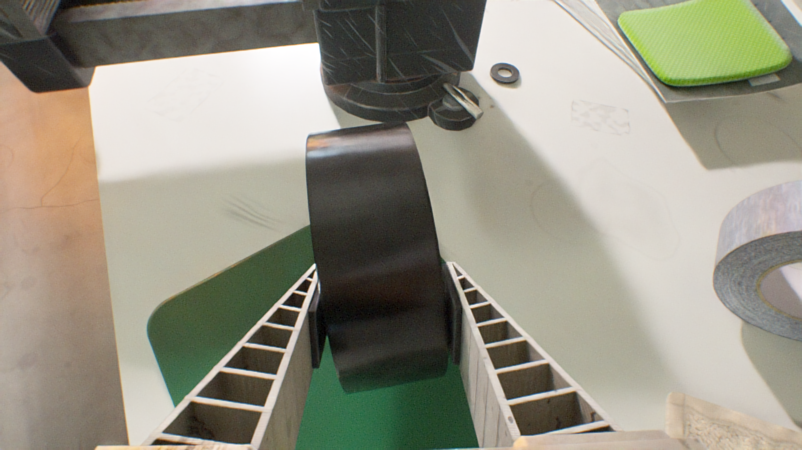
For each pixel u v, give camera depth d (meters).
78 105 1.644
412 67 0.329
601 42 0.425
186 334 0.250
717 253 0.251
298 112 0.356
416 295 0.122
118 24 0.272
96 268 1.270
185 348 0.245
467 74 0.390
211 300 0.262
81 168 1.475
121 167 0.319
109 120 0.345
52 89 0.288
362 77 0.327
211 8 0.277
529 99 0.374
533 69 0.397
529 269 0.283
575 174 0.329
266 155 0.329
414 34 0.306
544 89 0.382
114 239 0.285
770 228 0.215
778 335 0.260
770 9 0.378
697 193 0.323
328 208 0.123
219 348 0.246
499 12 0.447
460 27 0.308
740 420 0.231
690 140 0.354
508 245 0.293
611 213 0.310
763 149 0.351
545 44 0.419
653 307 0.271
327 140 0.141
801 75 0.349
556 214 0.308
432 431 0.226
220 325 0.254
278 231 0.293
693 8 0.393
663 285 0.280
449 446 0.222
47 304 1.203
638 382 0.245
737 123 0.368
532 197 0.316
